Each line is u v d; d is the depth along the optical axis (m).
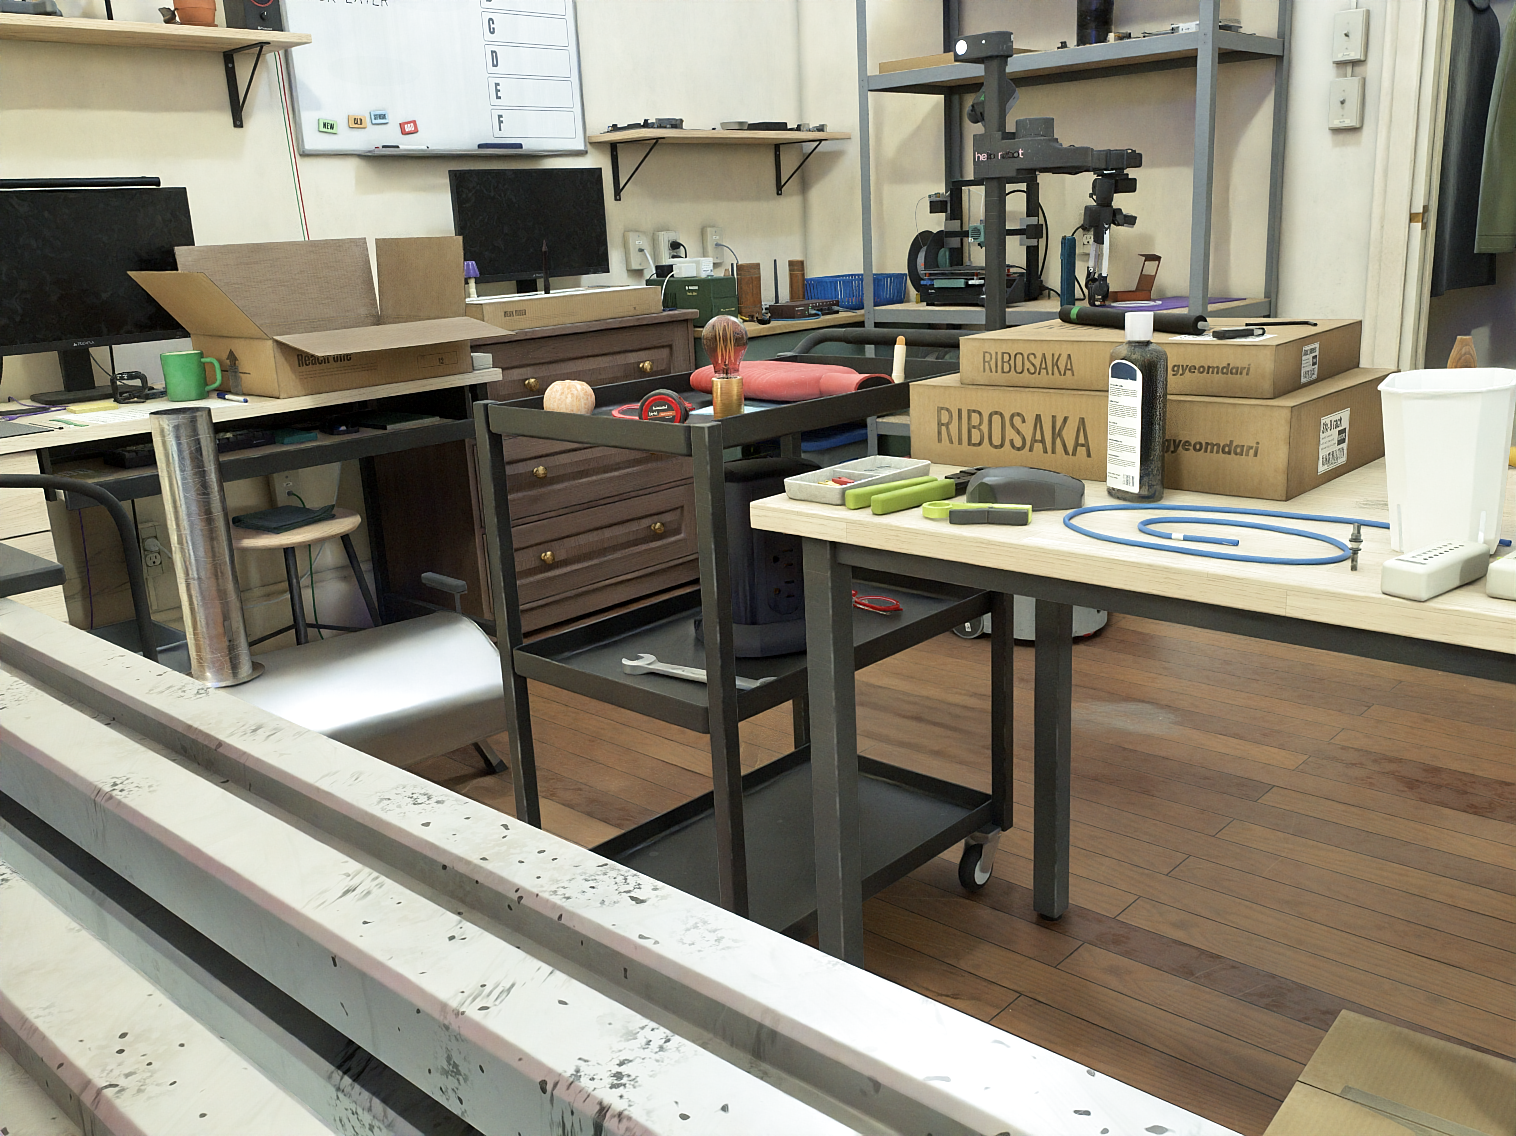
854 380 1.737
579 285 3.991
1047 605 1.857
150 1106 0.145
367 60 3.375
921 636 1.864
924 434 1.625
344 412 3.227
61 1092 0.154
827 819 1.550
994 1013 1.767
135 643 2.779
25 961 0.176
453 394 3.003
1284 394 1.380
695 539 3.855
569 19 3.811
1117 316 1.574
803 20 4.495
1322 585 1.050
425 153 3.453
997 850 2.212
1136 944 1.914
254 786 0.242
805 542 1.473
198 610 2.131
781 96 4.507
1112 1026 1.727
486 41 3.621
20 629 0.331
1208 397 1.389
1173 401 1.394
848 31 4.380
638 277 4.157
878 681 3.033
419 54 3.479
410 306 3.042
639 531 3.690
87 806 0.234
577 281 3.983
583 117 3.893
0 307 2.654
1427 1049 1.494
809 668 1.514
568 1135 0.146
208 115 3.115
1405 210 3.337
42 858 0.262
